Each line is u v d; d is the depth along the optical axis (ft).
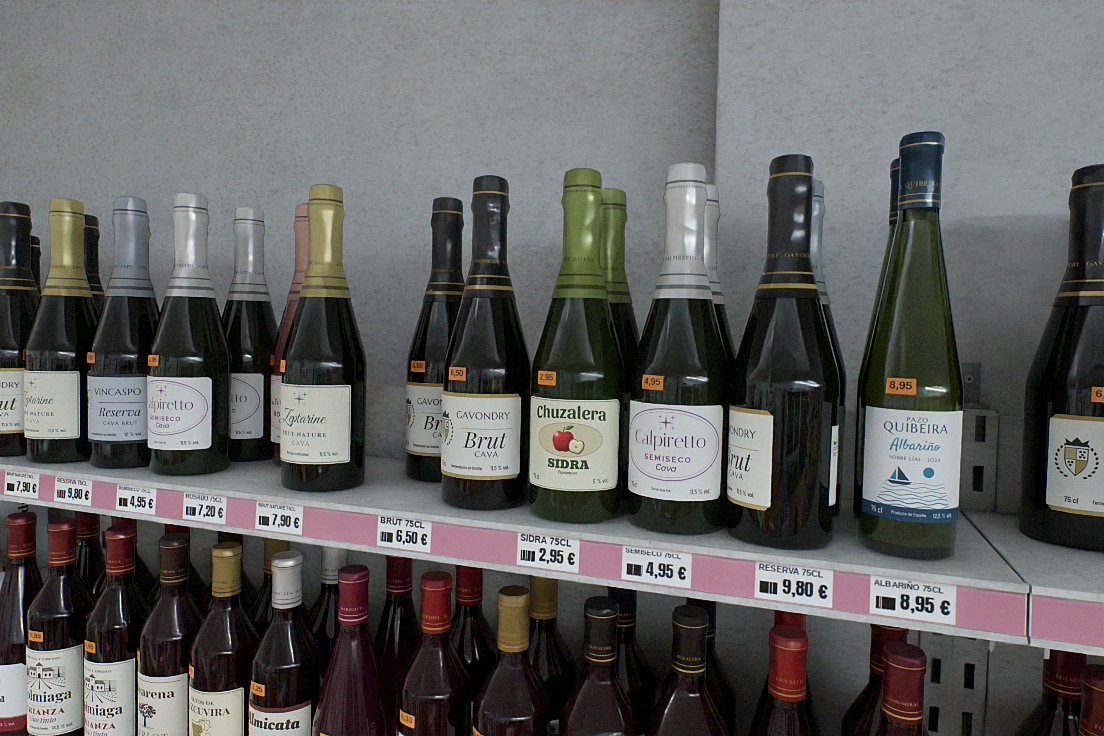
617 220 2.414
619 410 2.125
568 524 2.071
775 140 2.719
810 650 2.535
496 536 2.077
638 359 2.063
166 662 2.661
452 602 3.004
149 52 4.157
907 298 1.822
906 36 2.561
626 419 2.364
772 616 2.574
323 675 2.713
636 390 2.049
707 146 3.124
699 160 3.137
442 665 2.325
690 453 1.965
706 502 1.985
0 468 2.756
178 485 2.461
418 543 2.159
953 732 2.389
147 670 2.666
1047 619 1.625
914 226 1.836
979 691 2.360
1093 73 2.380
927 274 1.811
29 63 4.484
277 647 2.486
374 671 2.459
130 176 4.235
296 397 2.384
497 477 2.201
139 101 4.194
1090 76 2.383
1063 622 1.614
